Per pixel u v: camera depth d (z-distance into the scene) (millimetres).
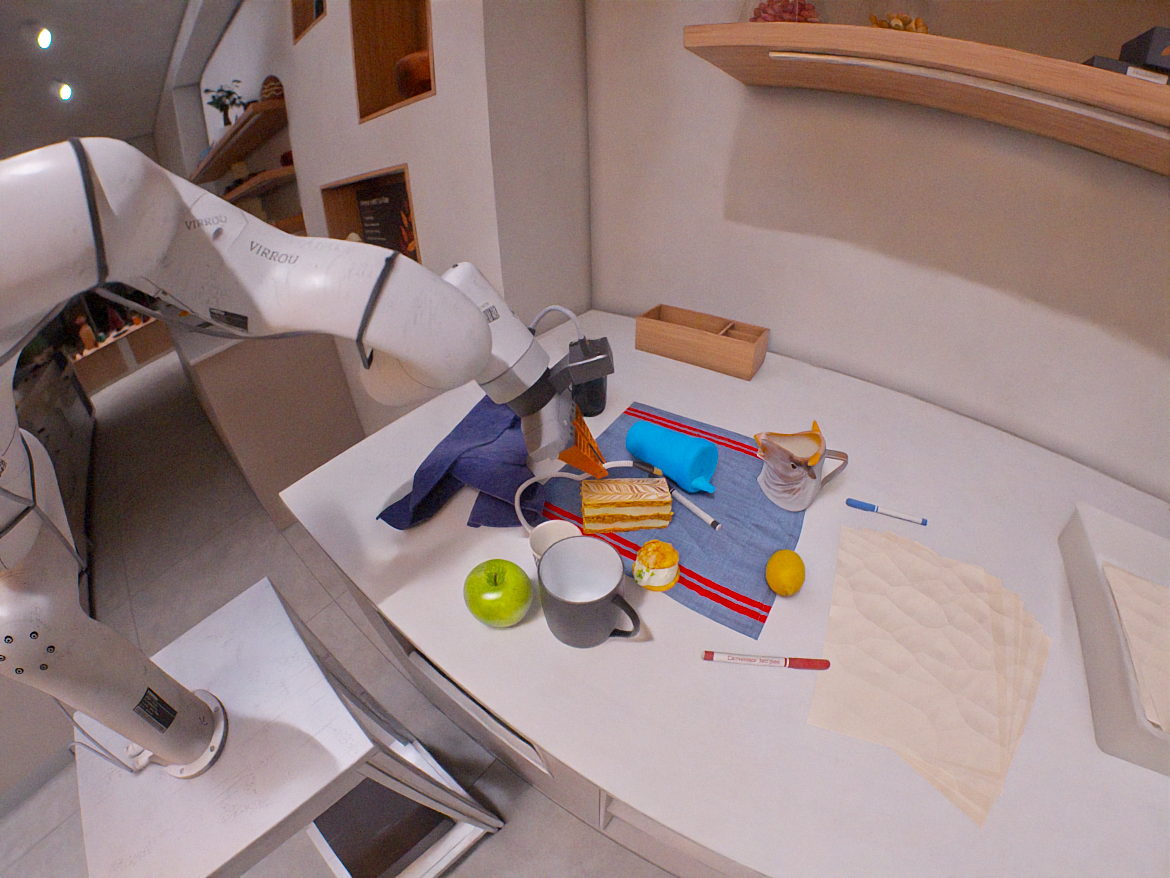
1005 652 341
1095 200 399
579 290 1204
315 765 345
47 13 708
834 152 696
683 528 565
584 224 1117
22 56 833
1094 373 528
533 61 751
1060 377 587
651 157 937
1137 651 231
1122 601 286
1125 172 337
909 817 237
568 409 464
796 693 367
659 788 305
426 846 696
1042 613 369
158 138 2981
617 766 325
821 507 582
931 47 309
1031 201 489
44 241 101
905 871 199
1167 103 159
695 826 273
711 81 751
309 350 1649
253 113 1164
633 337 1097
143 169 131
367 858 610
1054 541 460
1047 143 414
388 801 731
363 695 757
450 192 901
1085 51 286
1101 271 445
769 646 415
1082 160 383
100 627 235
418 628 446
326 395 1791
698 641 429
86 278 126
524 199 909
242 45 1488
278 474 1685
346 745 371
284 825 288
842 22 526
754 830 263
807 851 238
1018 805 207
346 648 1307
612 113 922
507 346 395
